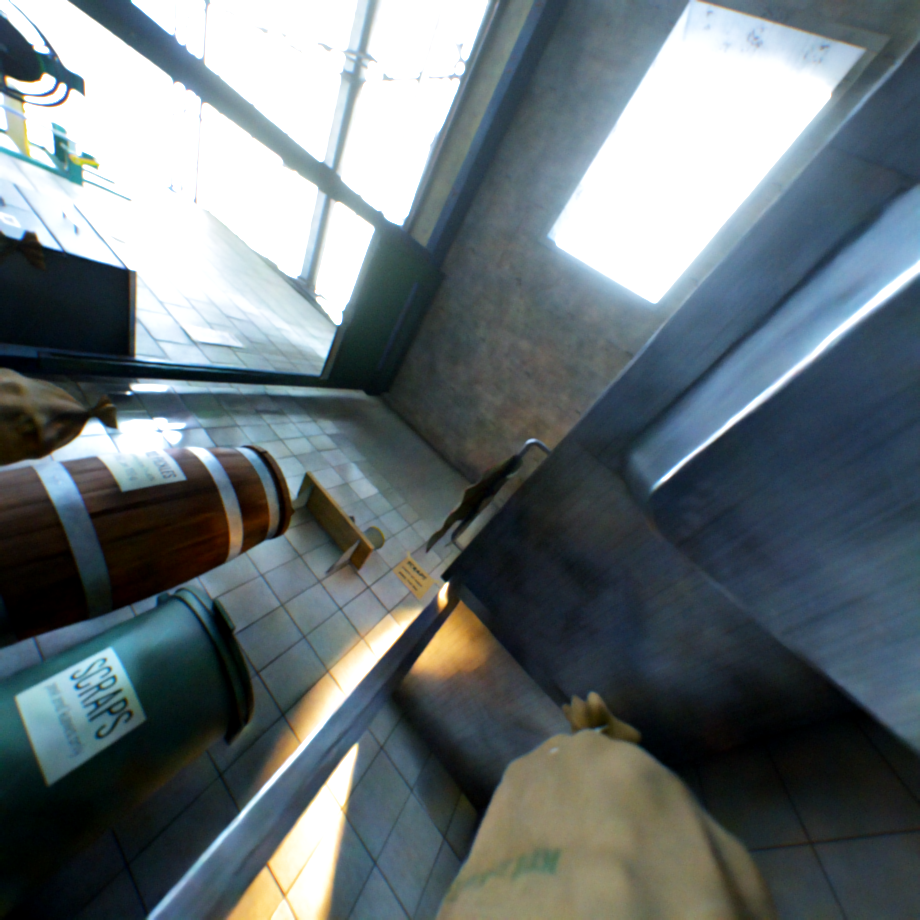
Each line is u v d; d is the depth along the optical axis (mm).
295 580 1123
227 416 1562
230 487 731
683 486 284
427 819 832
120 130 4385
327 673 959
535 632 693
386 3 3090
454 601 743
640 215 1832
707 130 1619
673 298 1654
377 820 778
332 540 1345
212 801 663
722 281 430
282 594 1061
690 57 1594
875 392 217
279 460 1531
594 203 1919
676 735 582
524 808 242
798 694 477
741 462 260
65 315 1255
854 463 228
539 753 292
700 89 1601
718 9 1378
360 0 3216
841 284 278
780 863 401
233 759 723
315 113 3704
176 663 446
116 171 3537
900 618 232
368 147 3399
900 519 222
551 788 239
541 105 1783
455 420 2488
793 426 240
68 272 1186
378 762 865
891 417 215
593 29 1605
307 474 1348
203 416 1473
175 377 1465
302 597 1091
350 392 2569
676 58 1618
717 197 1657
